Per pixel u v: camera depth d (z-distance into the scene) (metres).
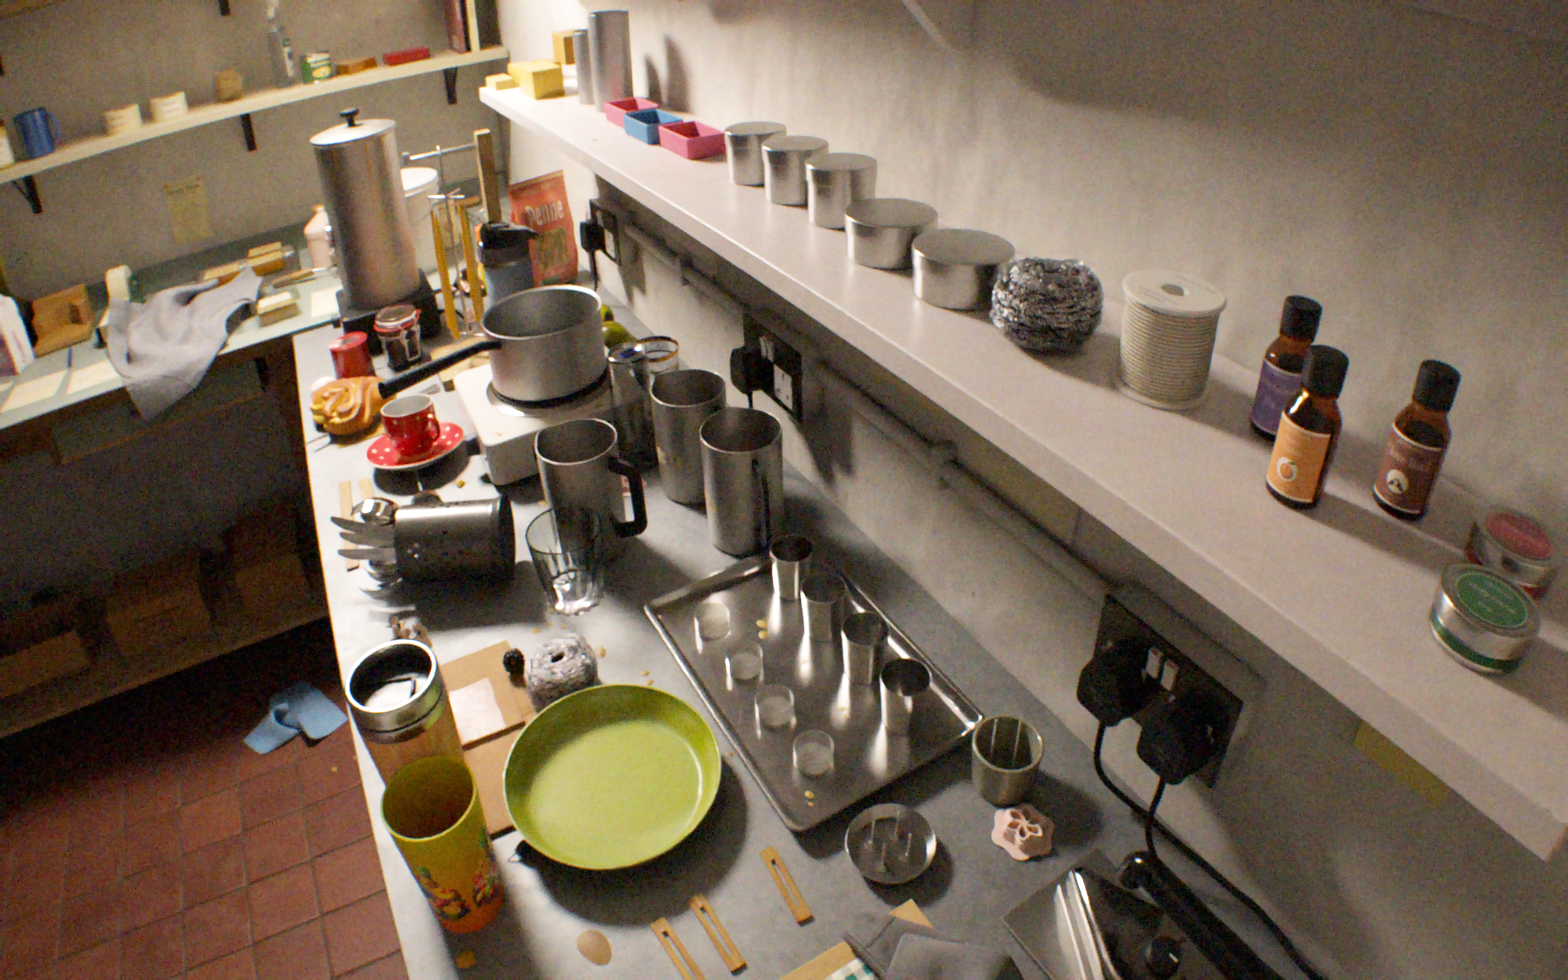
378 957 1.589
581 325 1.235
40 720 1.779
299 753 2.002
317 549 2.323
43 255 1.819
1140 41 0.589
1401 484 0.432
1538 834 0.289
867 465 1.097
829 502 1.194
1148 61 0.588
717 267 1.326
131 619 1.932
